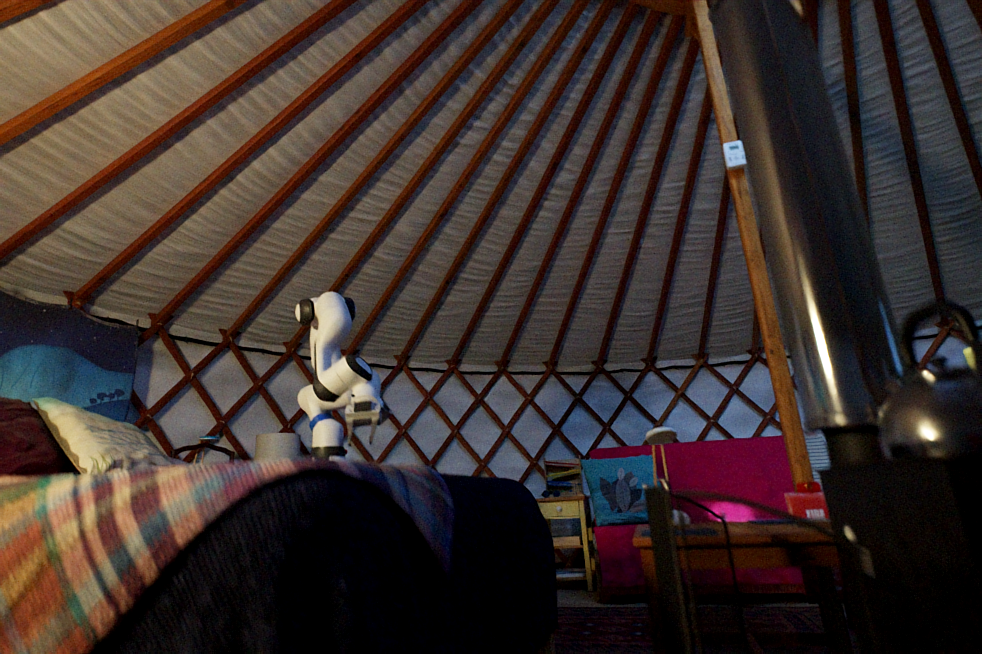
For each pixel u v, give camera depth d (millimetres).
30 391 2324
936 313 843
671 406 4546
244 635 693
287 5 2059
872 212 3486
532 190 3345
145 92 2079
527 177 3265
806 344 1137
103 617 737
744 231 2138
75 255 2511
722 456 3531
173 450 2760
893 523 856
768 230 1249
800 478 1860
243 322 3330
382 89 2509
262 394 3463
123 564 756
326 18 2134
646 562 1359
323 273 3316
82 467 1700
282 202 2762
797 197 1192
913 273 3762
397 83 2507
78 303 2687
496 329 4209
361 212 3072
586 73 2871
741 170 2208
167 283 2904
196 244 2778
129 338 2836
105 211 2412
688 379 4593
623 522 3194
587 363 4688
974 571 655
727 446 3550
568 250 3753
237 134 2412
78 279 2644
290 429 3539
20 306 2354
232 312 3285
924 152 3125
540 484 4343
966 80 2795
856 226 1149
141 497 822
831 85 2954
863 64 2860
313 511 764
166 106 2166
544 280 3933
